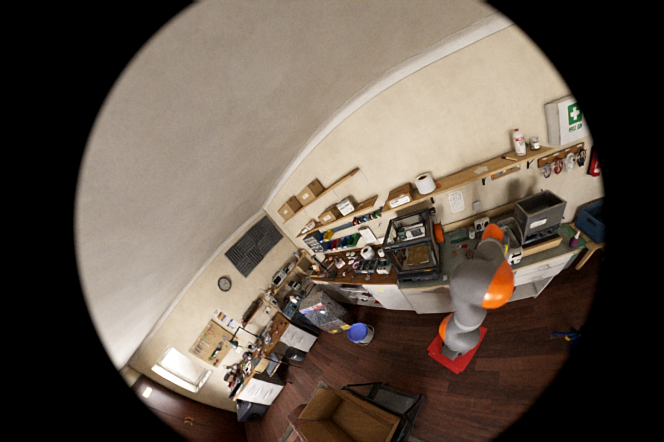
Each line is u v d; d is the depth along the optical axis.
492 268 0.183
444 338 0.346
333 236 2.022
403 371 0.765
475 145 0.536
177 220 0.373
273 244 2.502
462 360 0.294
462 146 0.610
